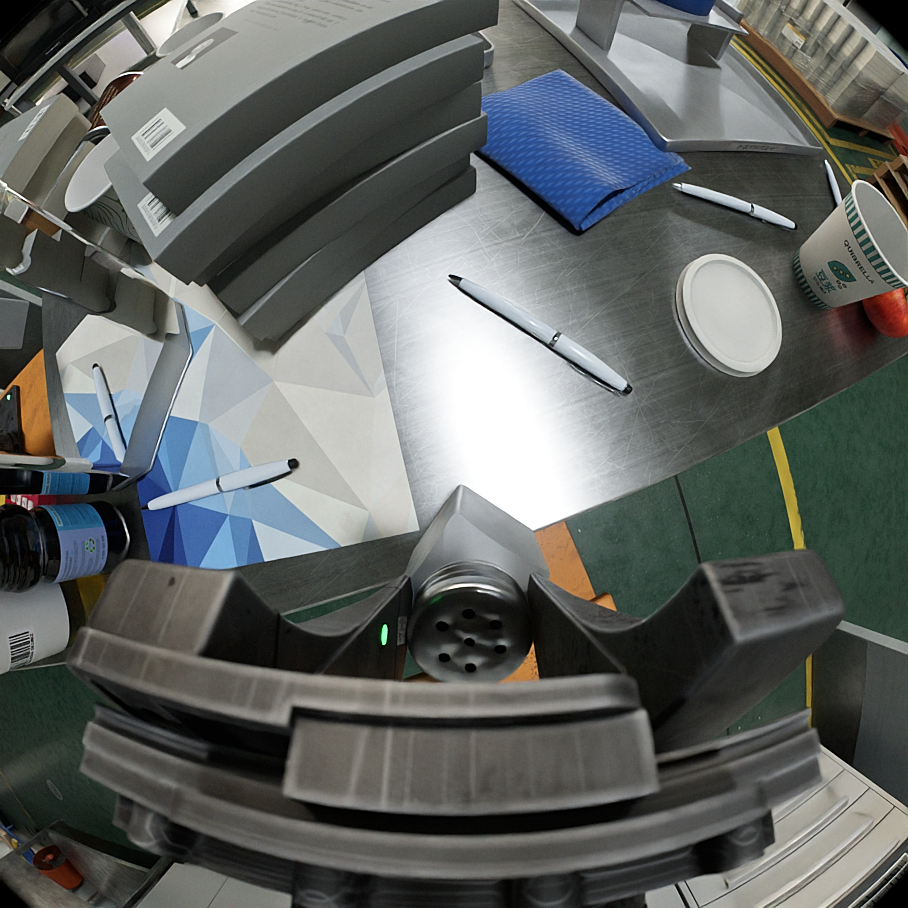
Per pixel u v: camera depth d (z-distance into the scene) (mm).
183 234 139
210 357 286
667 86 280
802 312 269
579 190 259
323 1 112
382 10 110
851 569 1003
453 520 164
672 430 270
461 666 133
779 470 1035
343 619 94
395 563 274
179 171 118
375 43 119
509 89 279
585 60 277
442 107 175
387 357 280
